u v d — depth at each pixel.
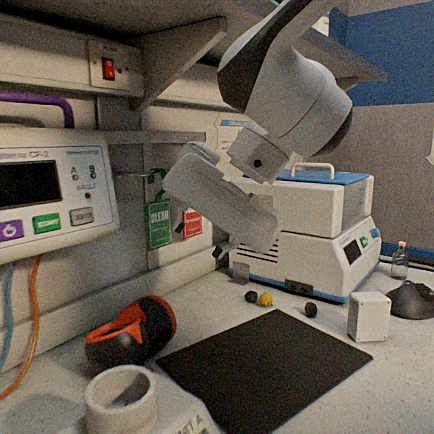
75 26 0.632
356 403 0.518
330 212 0.781
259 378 0.565
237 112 1.054
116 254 0.762
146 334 0.574
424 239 1.665
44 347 0.639
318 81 0.419
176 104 0.848
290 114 0.421
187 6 0.536
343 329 0.717
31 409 0.508
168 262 0.896
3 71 0.504
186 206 0.557
